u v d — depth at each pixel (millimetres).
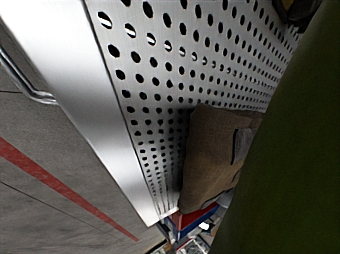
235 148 199
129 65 122
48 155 730
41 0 76
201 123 149
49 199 912
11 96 518
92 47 100
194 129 161
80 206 1130
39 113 597
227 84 217
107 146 163
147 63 129
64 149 758
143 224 2309
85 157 864
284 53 253
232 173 339
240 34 169
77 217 1199
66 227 1201
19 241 997
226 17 145
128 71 124
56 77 100
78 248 1564
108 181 1129
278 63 264
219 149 185
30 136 631
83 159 865
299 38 250
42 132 648
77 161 850
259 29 181
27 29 80
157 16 111
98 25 95
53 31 86
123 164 198
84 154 847
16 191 755
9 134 585
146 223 425
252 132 230
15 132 592
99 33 98
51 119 635
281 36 217
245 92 263
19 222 894
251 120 208
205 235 2405
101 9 91
